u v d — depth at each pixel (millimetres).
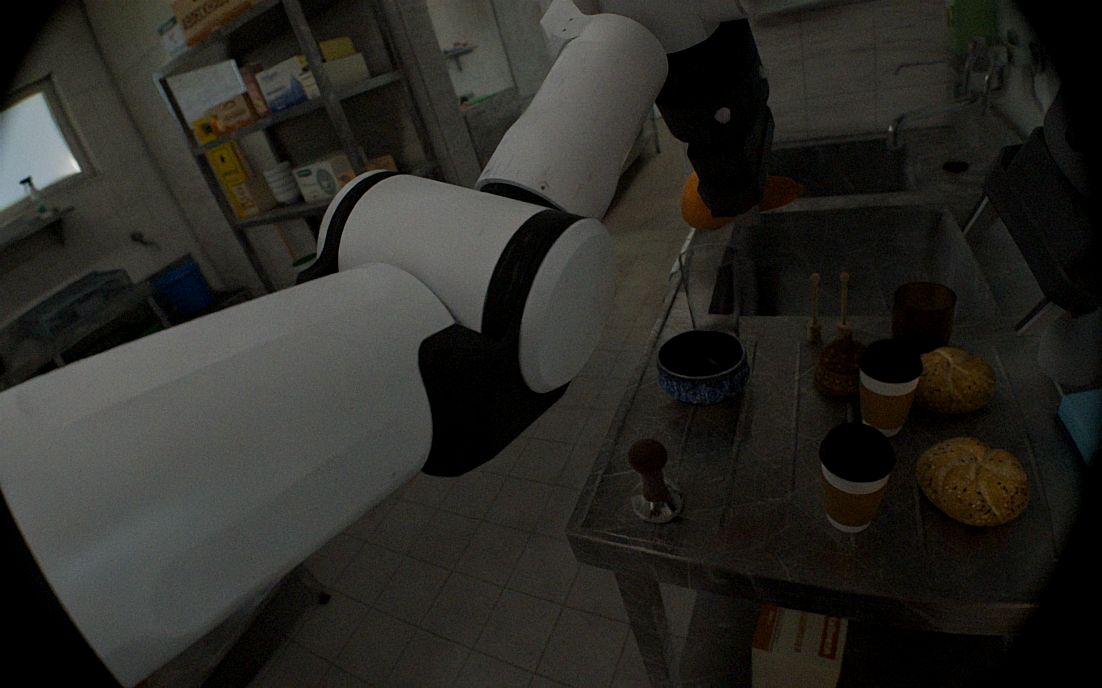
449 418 183
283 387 141
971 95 819
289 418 139
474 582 1528
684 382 641
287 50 2152
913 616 409
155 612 107
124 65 2697
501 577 1519
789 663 751
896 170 1399
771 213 1147
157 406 119
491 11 6492
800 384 670
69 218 2660
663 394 731
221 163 2693
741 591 491
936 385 540
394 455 173
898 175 1401
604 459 646
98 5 2502
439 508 1829
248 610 1364
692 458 618
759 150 436
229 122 2085
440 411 181
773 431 617
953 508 429
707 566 490
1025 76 804
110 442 108
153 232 3111
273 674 1402
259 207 2295
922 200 1003
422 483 1964
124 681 103
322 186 2050
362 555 1732
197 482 117
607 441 671
